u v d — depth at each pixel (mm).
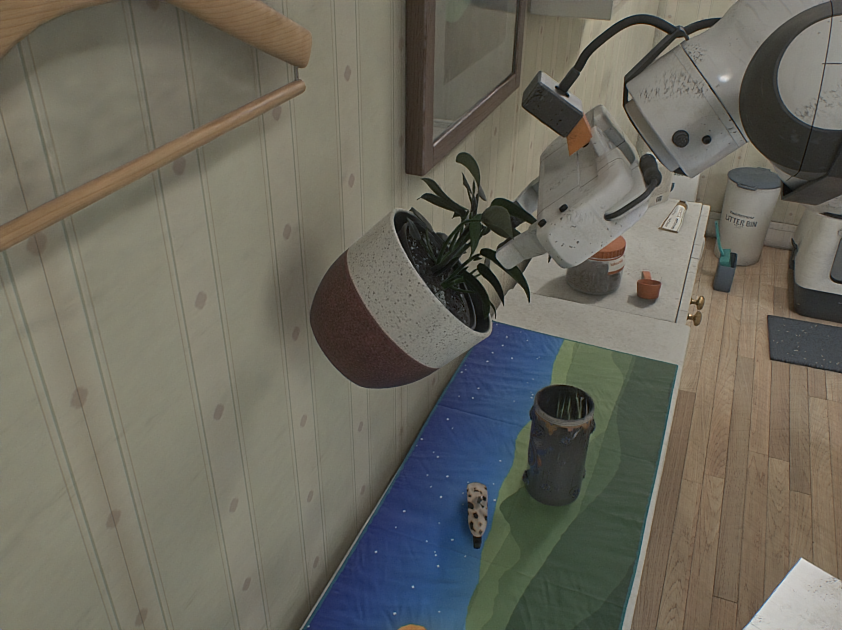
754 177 3156
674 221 1834
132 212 503
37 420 463
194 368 606
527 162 1531
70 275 464
